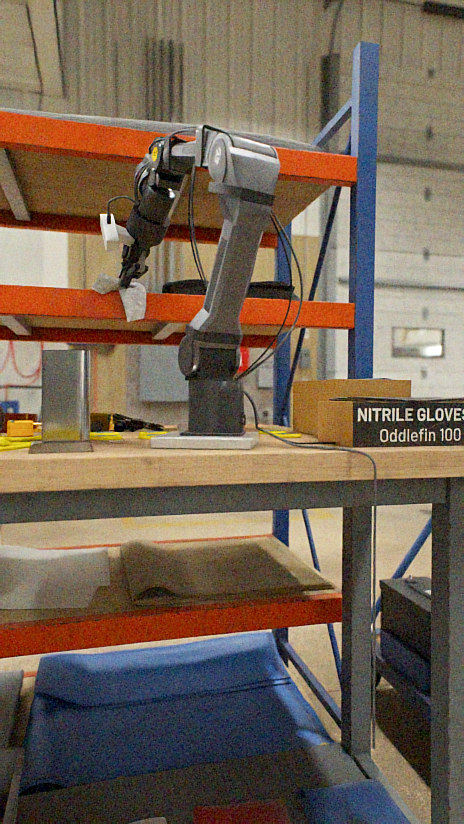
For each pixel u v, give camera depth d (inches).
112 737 55.50
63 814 42.20
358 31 225.30
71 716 57.95
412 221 230.09
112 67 202.16
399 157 225.84
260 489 32.46
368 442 33.93
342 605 50.34
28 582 56.27
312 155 50.82
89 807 42.86
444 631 35.87
